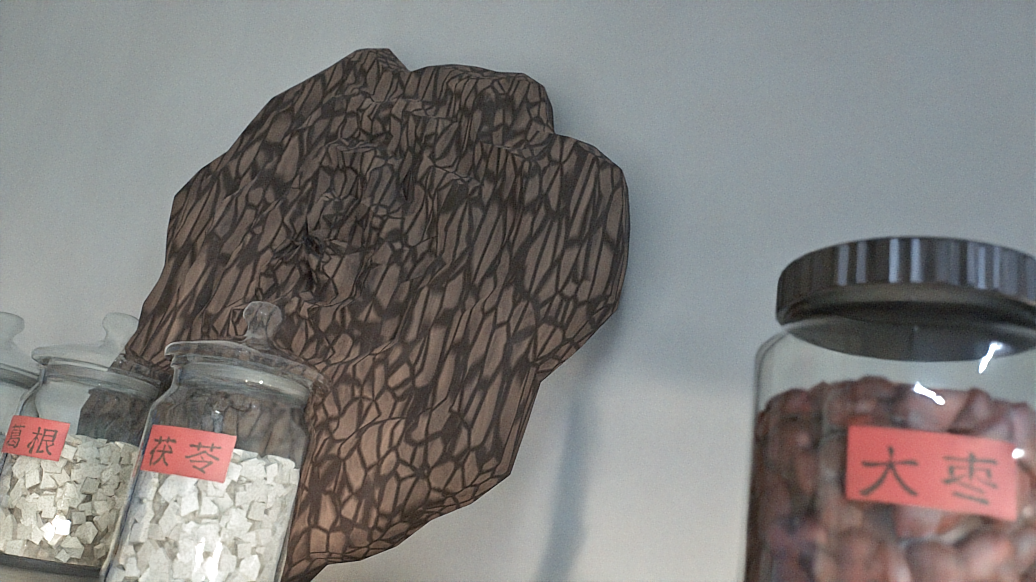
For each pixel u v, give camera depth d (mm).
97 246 1102
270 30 1102
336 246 725
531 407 673
